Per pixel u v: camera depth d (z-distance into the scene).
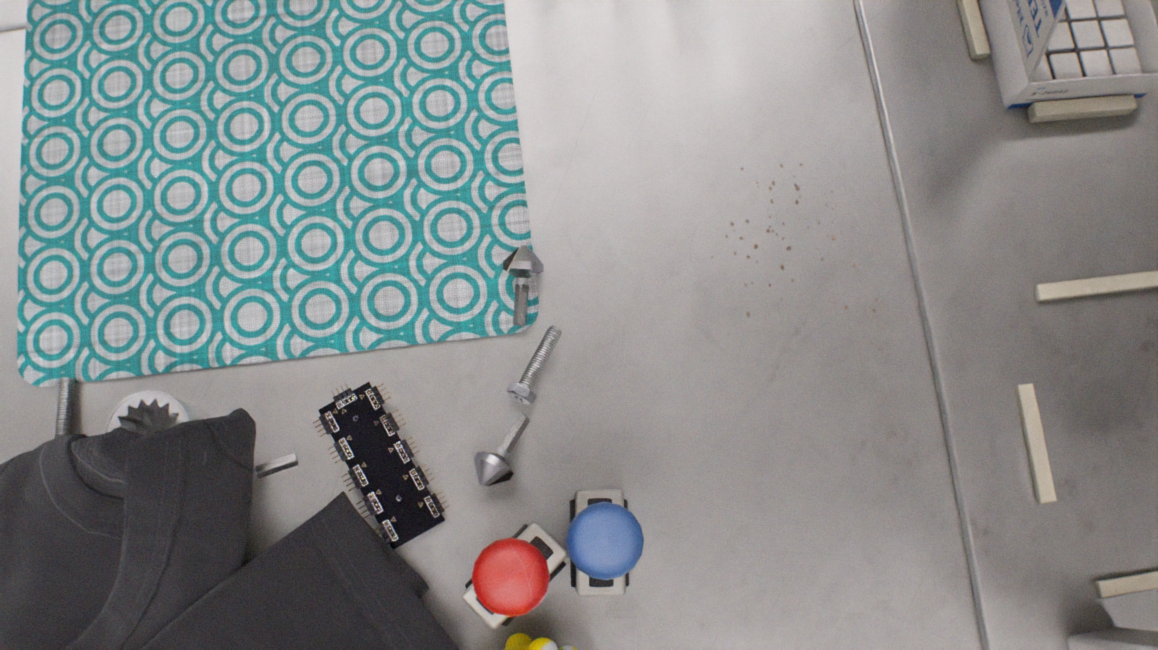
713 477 0.488
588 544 0.399
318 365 0.499
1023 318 0.500
